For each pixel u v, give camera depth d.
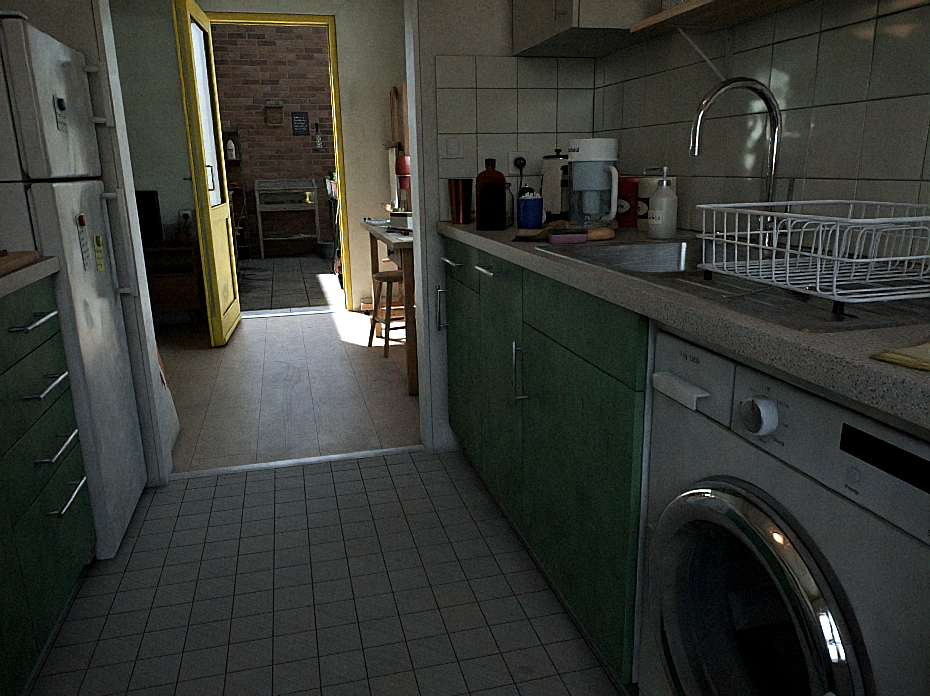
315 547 2.103
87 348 1.895
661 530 1.115
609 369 1.296
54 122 1.778
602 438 1.351
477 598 1.840
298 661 1.619
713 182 1.903
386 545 2.106
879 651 0.762
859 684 0.775
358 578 1.940
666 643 1.141
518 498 1.921
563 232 1.761
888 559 0.740
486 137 2.506
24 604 1.418
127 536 2.189
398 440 2.910
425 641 1.678
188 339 4.724
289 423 3.130
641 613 1.325
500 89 2.477
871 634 0.771
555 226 1.816
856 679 0.776
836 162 1.477
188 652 1.657
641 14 1.990
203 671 1.593
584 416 1.428
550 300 1.560
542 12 2.154
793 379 0.856
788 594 0.830
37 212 1.727
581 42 2.202
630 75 2.293
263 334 4.822
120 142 2.254
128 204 2.294
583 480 1.461
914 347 0.722
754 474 0.949
